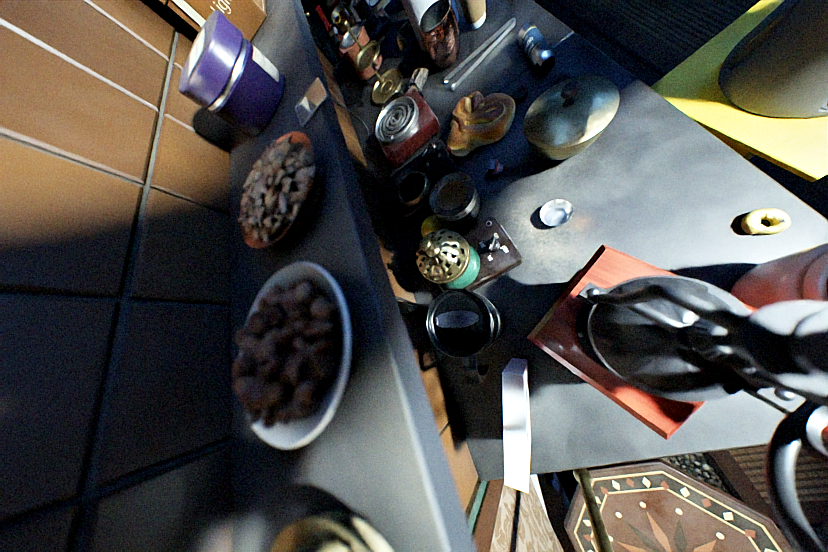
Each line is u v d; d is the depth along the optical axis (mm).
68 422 101
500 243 393
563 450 326
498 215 441
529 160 432
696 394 155
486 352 403
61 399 102
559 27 454
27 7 160
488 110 444
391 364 94
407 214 475
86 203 138
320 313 95
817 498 689
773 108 374
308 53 201
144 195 168
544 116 348
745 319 88
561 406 337
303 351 92
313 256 135
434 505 76
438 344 273
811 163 352
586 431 318
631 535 498
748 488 751
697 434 269
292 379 90
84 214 135
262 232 143
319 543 87
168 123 206
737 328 93
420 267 350
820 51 315
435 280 350
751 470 755
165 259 157
